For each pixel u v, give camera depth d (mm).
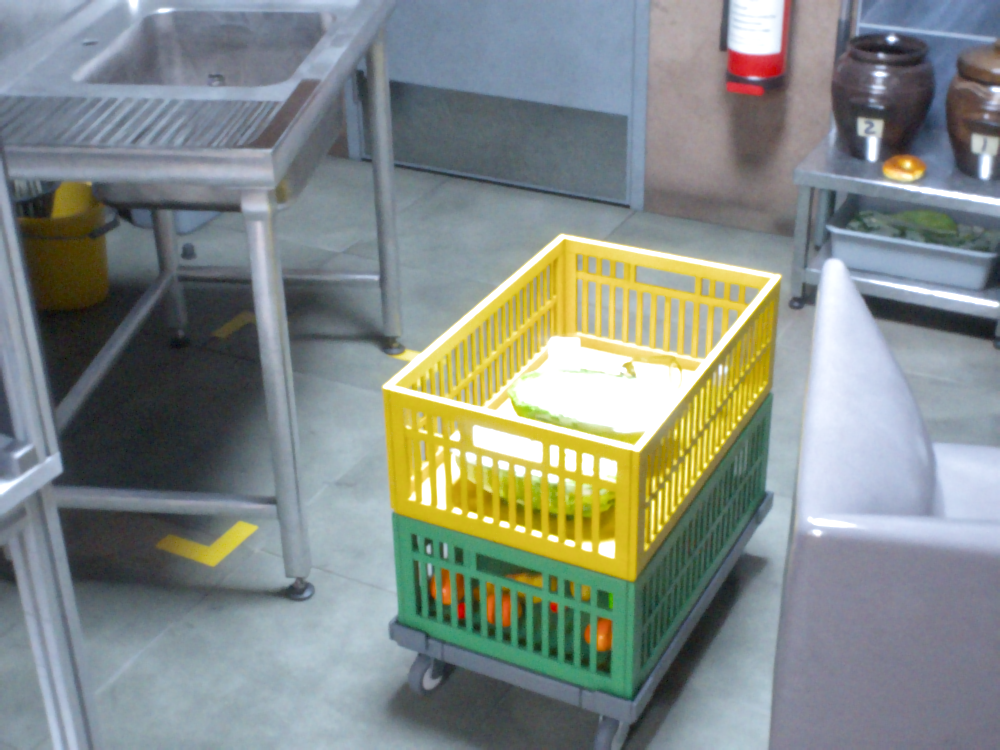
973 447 2118
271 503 2526
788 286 3674
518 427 2019
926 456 1771
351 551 2732
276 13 3001
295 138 2305
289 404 2416
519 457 2048
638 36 3882
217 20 3024
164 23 3030
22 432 1583
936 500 1737
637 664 2139
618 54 3942
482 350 2365
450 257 3870
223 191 2672
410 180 4354
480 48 4135
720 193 3980
